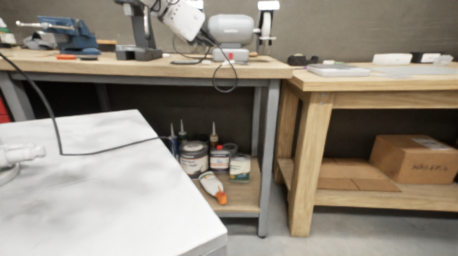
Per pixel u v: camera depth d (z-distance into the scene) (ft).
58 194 0.885
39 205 0.832
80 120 1.635
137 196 0.866
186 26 2.421
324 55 4.621
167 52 4.587
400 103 3.030
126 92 4.911
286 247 3.739
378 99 3.007
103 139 1.342
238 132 5.289
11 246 0.682
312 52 4.596
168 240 0.683
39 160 1.118
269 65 2.876
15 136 1.371
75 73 2.826
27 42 3.887
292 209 3.790
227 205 3.730
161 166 1.064
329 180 4.235
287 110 4.574
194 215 0.773
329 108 3.016
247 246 3.736
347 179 4.284
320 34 4.471
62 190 0.906
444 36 4.527
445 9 4.355
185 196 0.864
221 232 0.711
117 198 0.857
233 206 3.710
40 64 2.637
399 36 4.511
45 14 4.363
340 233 4.042
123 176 0.989
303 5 4.281
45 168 1.053
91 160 1.116
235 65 2.851
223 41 3.130
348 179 4.285
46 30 3.092
